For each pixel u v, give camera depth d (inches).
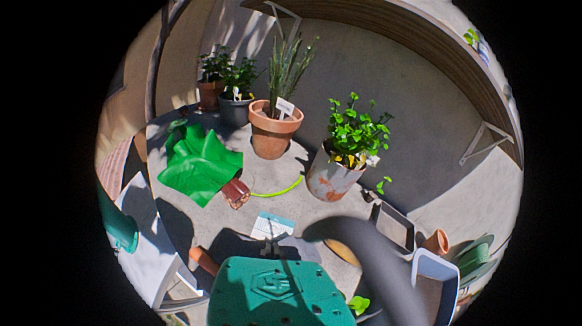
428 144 11.25
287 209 11.48
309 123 18.43
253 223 9.41
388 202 16.69
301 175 14.82
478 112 5.12
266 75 18.12
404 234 12.81
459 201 10.15
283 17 11.33
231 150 14.21
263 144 13.30
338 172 10.82
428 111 9.85
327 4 5.93
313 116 17.63
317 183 12.59
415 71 8.70
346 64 12.32
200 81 15.95
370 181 17.41
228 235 7.21
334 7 6.21
